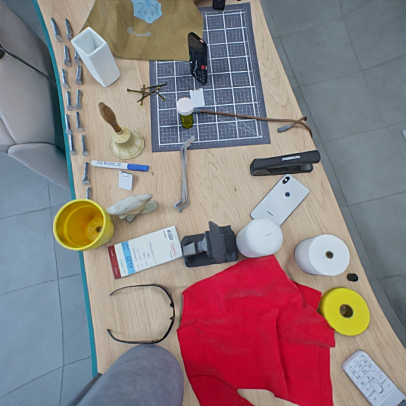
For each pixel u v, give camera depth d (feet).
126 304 1.735
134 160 2.000
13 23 2.989
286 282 1.620
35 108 2.781
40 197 5.091
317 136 5.350
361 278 1.757
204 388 1.597
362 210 4.942
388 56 5.783
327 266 1.528
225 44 2.261
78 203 1.629
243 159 1.991
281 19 6.124
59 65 2.231
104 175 1.972
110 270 1.792
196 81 2.167
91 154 2.017
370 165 5.173
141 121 2.086
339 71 5.744
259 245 1.409
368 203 4.976
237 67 2.197
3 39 2.798
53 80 3.115
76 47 1.872
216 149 2.016
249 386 1.592
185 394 1.598
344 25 6.019
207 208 1.896
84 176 1.935
